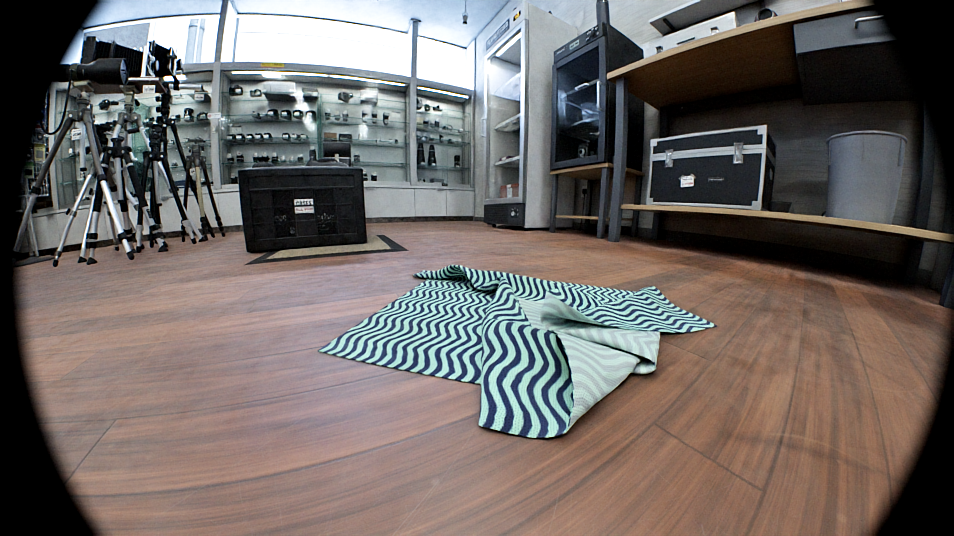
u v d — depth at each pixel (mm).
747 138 648
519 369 175
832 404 112
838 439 86
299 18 2071
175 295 326
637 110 1227
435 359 208
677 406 145
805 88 527
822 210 673
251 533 66
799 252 769
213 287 380
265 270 518
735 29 514
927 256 350
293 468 101
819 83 471
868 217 393
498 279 348
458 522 86
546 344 196
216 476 85
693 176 839
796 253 780
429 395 166
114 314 226
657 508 85
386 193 2811
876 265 513
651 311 289
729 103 884
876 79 321
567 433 133
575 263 620
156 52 882
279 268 539
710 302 337
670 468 103
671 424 131
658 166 959
